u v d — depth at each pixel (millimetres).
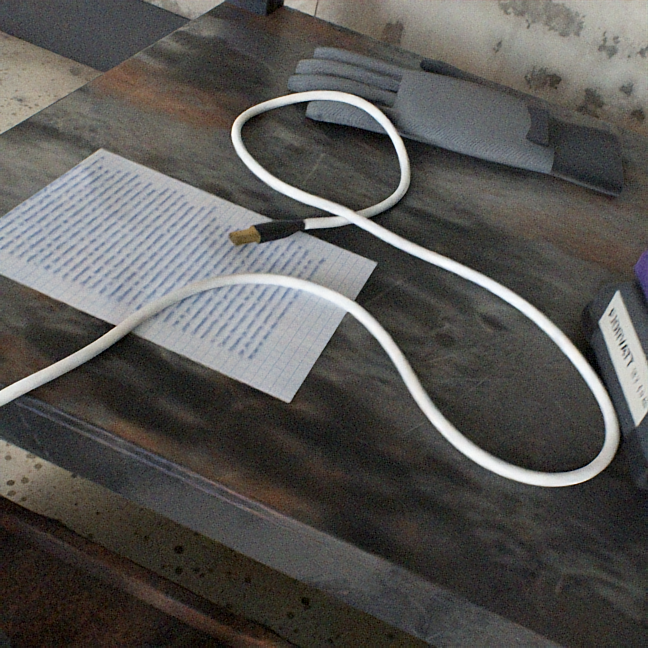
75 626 413
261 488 335
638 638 321
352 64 637
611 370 420
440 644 338
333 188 519
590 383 424
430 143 580
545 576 333
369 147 569
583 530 355
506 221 533
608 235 548
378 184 535
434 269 477
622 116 817
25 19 997
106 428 341
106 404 350
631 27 771
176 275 422
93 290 401
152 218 454
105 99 540
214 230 458
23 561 433
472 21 817
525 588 327
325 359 401
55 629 410
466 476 364
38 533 431
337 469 351
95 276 408
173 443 342
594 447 395
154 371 370
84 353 359
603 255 527
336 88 593
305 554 337
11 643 400
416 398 389
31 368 357
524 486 367
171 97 561
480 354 428
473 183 561
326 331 415
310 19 714
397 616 338
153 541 543
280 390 377
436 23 831
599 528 358
